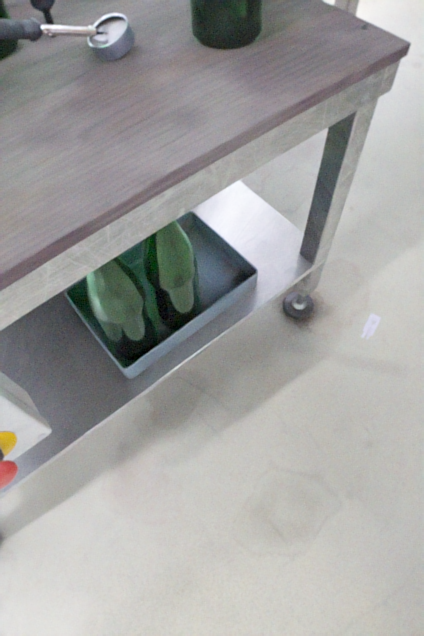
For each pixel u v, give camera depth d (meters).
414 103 1.401
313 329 1.000
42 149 0.399
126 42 0.454
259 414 0.910
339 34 0.475
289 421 0.898
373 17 1.714
